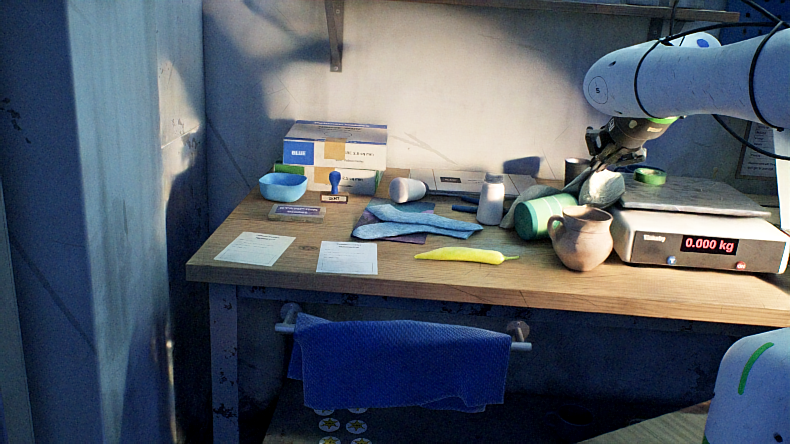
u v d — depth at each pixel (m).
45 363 1.062
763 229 1.282
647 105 0.988
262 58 1.807
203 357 2.013
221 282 1.188
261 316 2.049
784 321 1.158
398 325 1.128
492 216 1.458
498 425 1.906
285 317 1.168
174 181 1.667
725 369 0.880
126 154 1.101
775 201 1.793
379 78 1.808
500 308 1.215
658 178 1.450
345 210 1.507
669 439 1.072
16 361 0.896
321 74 1.812
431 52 1.780
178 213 1.711
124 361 1.154
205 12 1.777
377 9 1.753
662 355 2.023
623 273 1.261
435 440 1.826
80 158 0.956
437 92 1.812
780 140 1.435
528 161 1.858
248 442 2.083
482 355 1.111
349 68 1.804
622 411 2.008
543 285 1.187
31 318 1.038
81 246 0.996
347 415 1.907
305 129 1.705
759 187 1.849
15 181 0.969
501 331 2.025
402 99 1.822
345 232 1.376
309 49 1.793
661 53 0.967
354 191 1.623
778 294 1.213
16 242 0.999
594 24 1.737
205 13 1.778
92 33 0.961
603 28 1.739
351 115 1.843
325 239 1.332
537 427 1.908
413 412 1.940
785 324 1.160
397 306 1.224
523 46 1.763
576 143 1.836
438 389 1.145
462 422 1.909
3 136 0.948
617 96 1.027
